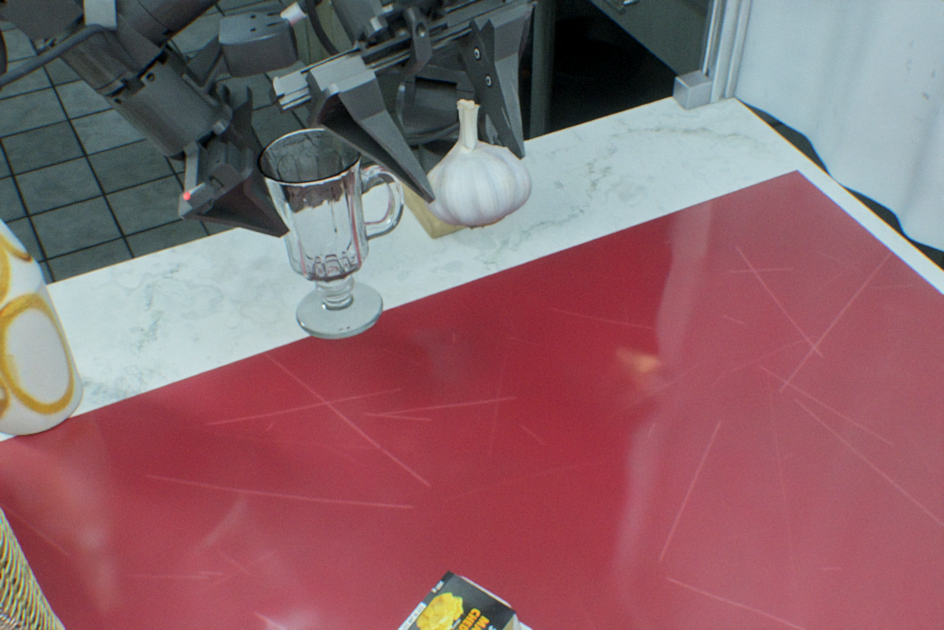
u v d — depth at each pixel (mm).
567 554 801
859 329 961
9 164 2512
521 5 649
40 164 2510
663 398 905
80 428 883
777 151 1144
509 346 947
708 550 803
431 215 1043
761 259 1025
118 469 854
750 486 843
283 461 860
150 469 854
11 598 615
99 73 735
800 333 958
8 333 810
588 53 2513
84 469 854
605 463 859
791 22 1116
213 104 776
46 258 2288
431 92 960
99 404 902
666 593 778
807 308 980
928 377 922
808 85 1132
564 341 951
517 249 1036
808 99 1140
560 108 2367
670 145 1151
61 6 690
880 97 1028
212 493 838
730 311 977
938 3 944
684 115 1189
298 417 891
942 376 923
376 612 767
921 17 963
